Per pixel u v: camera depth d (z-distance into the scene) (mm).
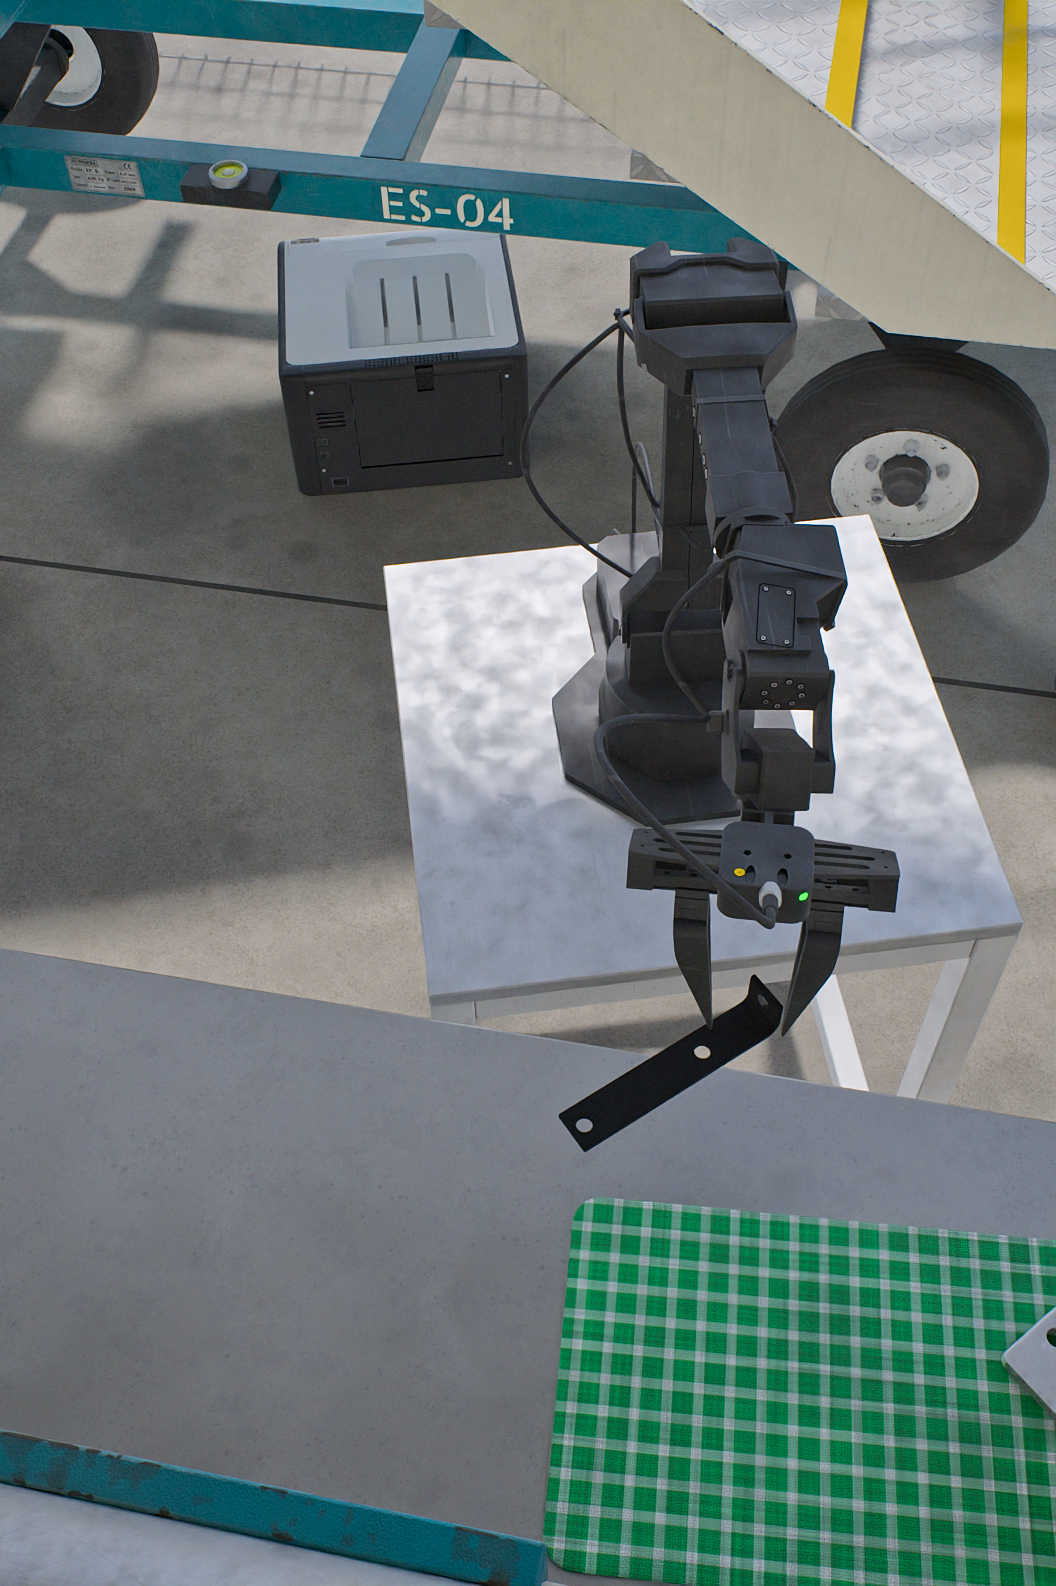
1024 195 2260
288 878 2231
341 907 2199
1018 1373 930
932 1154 1026
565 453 2760
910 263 2057
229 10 2760
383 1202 1014
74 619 2544
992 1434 919
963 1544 884
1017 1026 2065
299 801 2312
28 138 2486
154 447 2792
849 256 2066
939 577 2501
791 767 847
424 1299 975
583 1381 942
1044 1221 997
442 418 2596
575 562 1509
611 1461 914
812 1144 1032
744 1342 954
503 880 1290
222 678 2460
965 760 2332
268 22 2763
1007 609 2514
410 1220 1006
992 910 1263
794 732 881
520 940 1255
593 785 1336
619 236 2390
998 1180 1014
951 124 2382
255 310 3026
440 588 1492
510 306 2614
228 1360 955
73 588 2586
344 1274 986
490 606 1477
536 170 3294
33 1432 932
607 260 3099
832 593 897
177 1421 935
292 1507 252
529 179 2388
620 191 2363
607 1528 893
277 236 3171
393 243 2761
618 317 1086
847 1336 955
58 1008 1105
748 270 1043
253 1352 958
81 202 3258
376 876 2230
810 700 866
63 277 3103
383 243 2750
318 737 2385
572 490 2702
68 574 2606
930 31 2548
